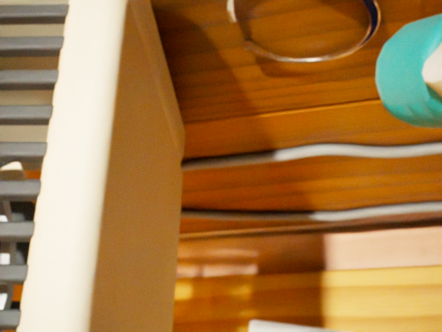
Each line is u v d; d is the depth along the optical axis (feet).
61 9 0.666
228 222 1.564
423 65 0.388
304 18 0.877
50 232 0.567
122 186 0.651
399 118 0.438
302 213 1.470
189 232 1.638
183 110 1.107
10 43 0.655
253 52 0.927
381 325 1.448
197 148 1.229
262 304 1.549
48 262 0.556
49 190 0.584
